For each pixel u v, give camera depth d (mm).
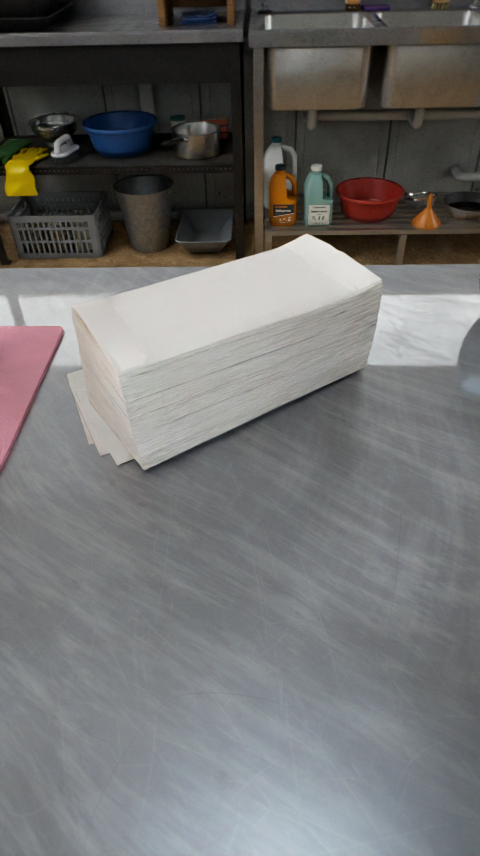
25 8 2167
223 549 448
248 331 489
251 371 516
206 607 412
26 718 359
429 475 500
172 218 3121
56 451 532
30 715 360
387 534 455
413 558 439
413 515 469
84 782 332
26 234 2811
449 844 307
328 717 355
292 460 517
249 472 507
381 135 2879
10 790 330
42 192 2919
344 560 439
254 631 398
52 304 725
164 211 2740
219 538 456
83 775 335
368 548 446
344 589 420
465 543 448
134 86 2764
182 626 402
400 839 309
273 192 2539
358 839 309
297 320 510
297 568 434
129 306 523
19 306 723
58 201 3125
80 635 398
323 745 344
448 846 306
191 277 560
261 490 492
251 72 2717
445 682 370
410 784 328
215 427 529
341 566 435
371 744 344
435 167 2971
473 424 547
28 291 750
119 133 2461
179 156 2541
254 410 547
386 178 3011
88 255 2816
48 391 597
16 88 2781
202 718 356
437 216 2677
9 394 588
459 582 423
